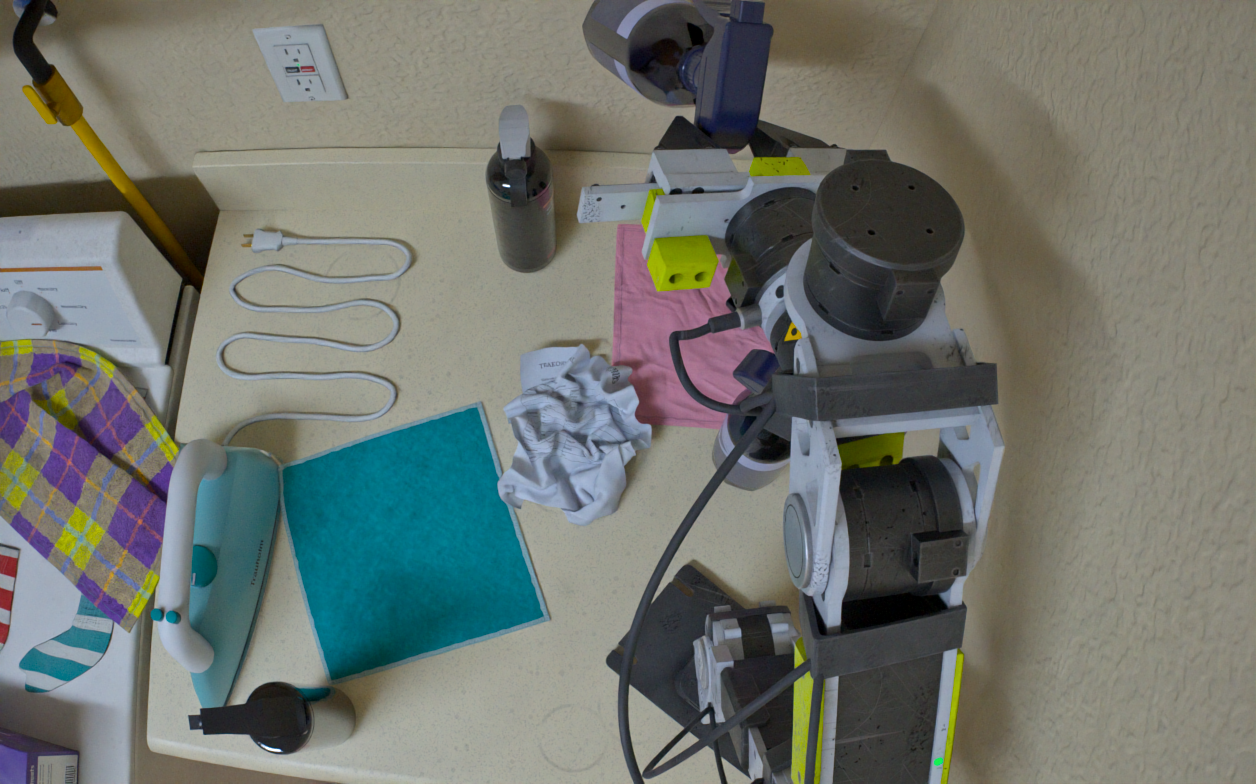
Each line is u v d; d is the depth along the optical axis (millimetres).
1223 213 335
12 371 895
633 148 934
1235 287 328
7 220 803
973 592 607
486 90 839
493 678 862
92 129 792
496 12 732
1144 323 405
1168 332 383
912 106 772
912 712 399
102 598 845
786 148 506
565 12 733
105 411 910
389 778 824
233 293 966
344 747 829
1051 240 510
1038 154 524
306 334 962
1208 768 313
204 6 695
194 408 928
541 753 842
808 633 388
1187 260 366
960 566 361
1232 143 324
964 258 654
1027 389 542
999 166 586
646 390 963
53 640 829
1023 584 529
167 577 733
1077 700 442
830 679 387
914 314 351
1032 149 533
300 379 946
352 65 794
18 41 634
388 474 917
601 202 469
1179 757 337
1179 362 373
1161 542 379
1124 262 424
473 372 960
